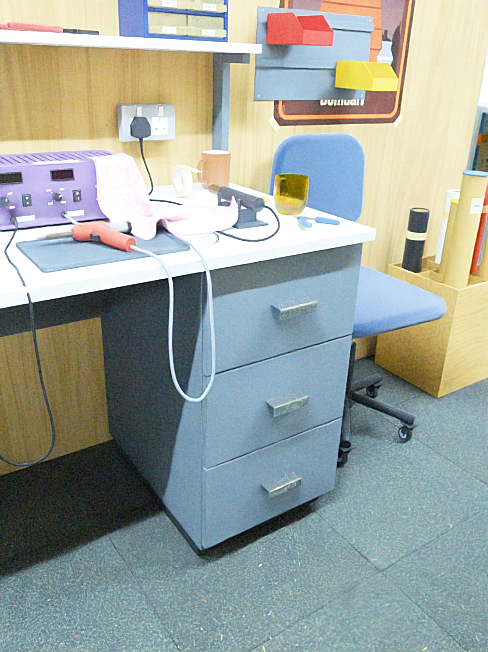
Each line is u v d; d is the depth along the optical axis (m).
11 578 1.331
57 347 1.603
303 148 1.715
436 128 2.143
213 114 1.598
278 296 1.183
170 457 1.397
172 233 1.141
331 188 1.821
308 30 1.493
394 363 2.269
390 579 1.362
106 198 1.198
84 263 0.953
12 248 1.039
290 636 1.218
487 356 2.220
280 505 1.437
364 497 1.619
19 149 1.368
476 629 1.247
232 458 1.279
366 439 1.873
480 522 1.543
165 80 1.506
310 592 1.321
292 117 1.767
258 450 1.318
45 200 1.148
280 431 1.337
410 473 1.722
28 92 1.335
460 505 1.601
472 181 1.855
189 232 1.164
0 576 1.335
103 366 1.707
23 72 1.315
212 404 1.187
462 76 2.122
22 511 1.528
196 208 1.331
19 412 1.609
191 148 1.616
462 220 1.912
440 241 2.243
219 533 1.344
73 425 1.722
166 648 1.184
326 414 1.410
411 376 2.209
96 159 1.179
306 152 1.725
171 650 1.181
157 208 1.344
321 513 1.556
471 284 2.145
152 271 0.972
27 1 1.270
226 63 1.519
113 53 1.409
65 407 1.685
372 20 1.801
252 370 1.217
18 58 1.299
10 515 1.514
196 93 1.566
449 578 1.370
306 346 1.284
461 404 2.087
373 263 2.214
